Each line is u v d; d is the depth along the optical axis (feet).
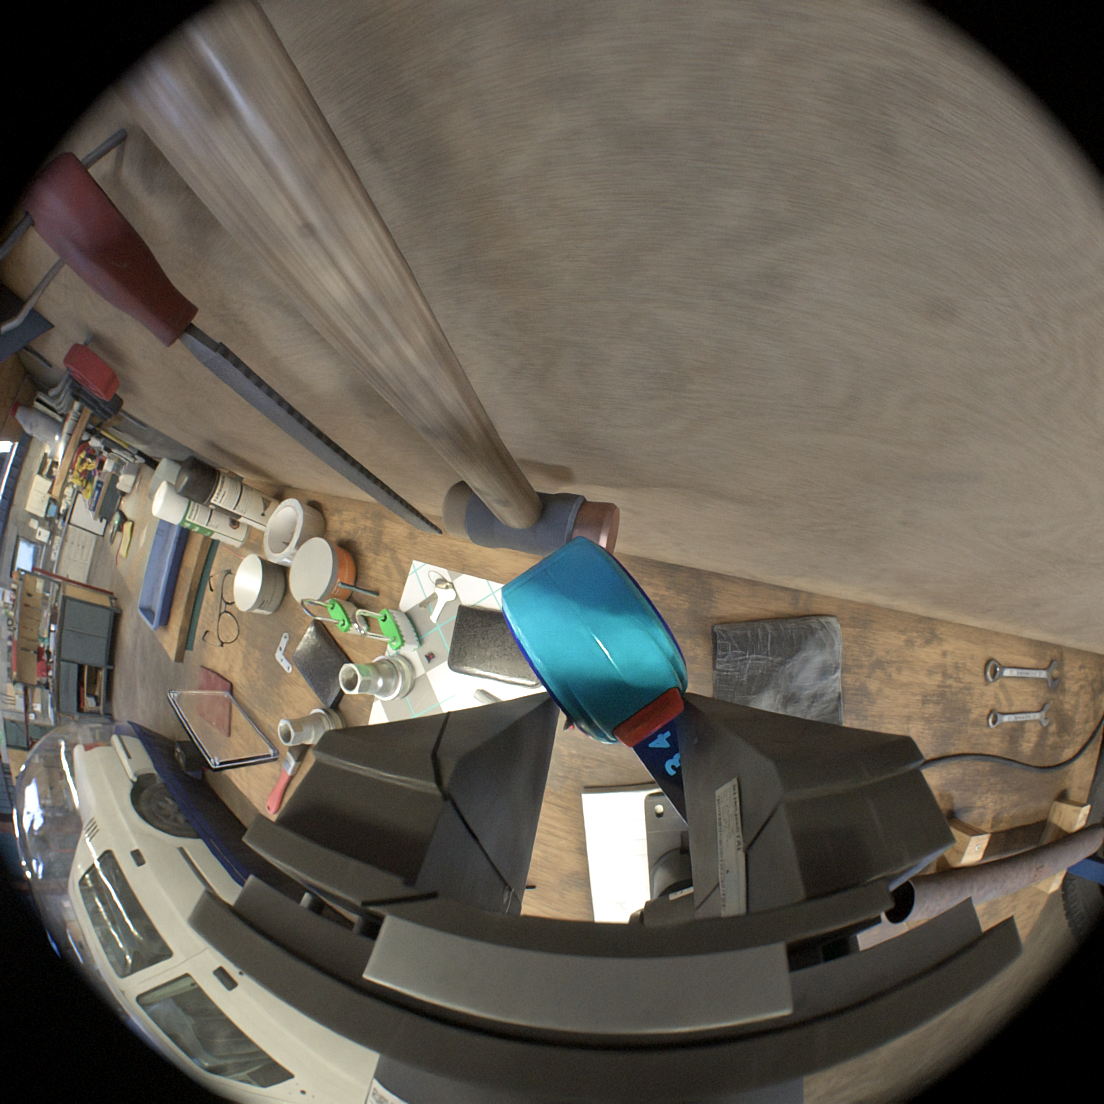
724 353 0.348
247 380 0.350
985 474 0.307
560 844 1.055
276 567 1.615
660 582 1.255
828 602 1.102
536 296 0.340
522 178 0.207
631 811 1.000
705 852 0.210
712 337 0.332
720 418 0.458
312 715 1.254
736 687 1.083
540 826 1.088
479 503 0.625
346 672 1.119
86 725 7.634
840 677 0.995
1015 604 0.592
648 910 0.591
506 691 1.254
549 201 0.227
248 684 1.529
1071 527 0.249
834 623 1.037
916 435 0.326
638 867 0.932
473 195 0.227
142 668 6.335
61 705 4.165
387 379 0.272
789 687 1.040
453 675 1.310
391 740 0.165
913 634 0.982
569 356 0.426
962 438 0.285
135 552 2.472
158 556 2.121
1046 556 0.351
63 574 7.998
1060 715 0.591
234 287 0.334
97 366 0.408
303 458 1.173
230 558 1.832
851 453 0.418
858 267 0.190
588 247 0.268
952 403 0.253
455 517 0.646
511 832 0.217
